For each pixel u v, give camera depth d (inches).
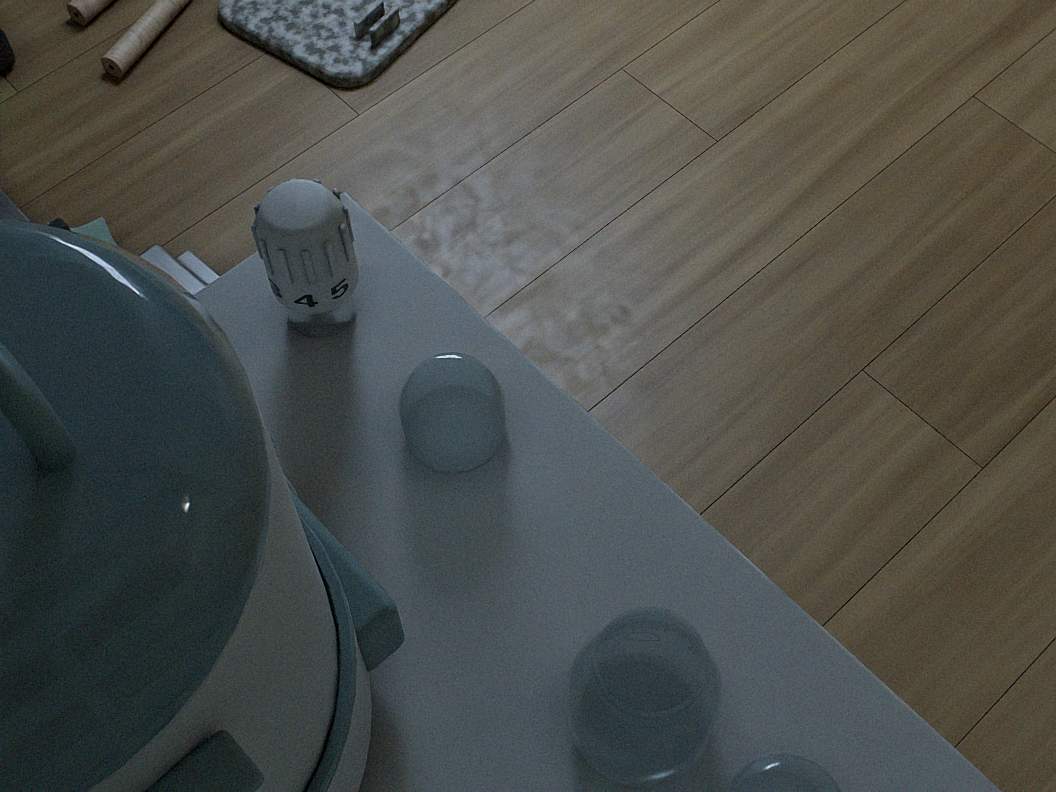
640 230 70.66
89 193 72.33
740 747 24.95
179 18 79.09
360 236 31.13
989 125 74.25
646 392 65.60
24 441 15.15
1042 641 58.86
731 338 67.16
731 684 25.58
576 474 27.91
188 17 79.12
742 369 66.22
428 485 27.82
